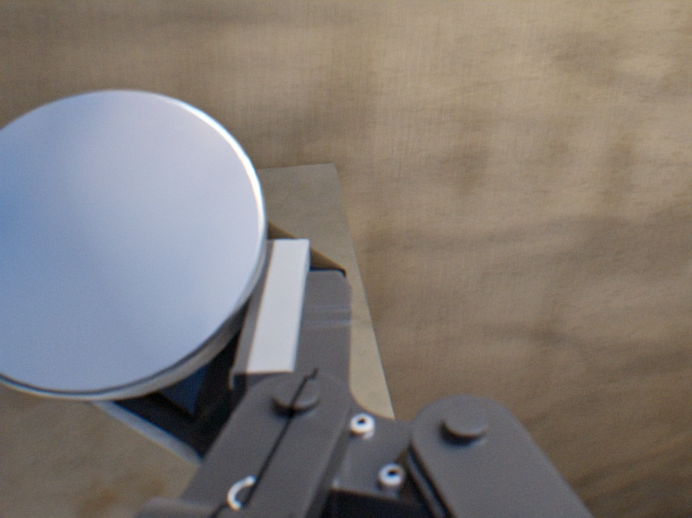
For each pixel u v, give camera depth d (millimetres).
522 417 885
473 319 774
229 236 110
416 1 580
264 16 544
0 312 98
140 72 532
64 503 359
